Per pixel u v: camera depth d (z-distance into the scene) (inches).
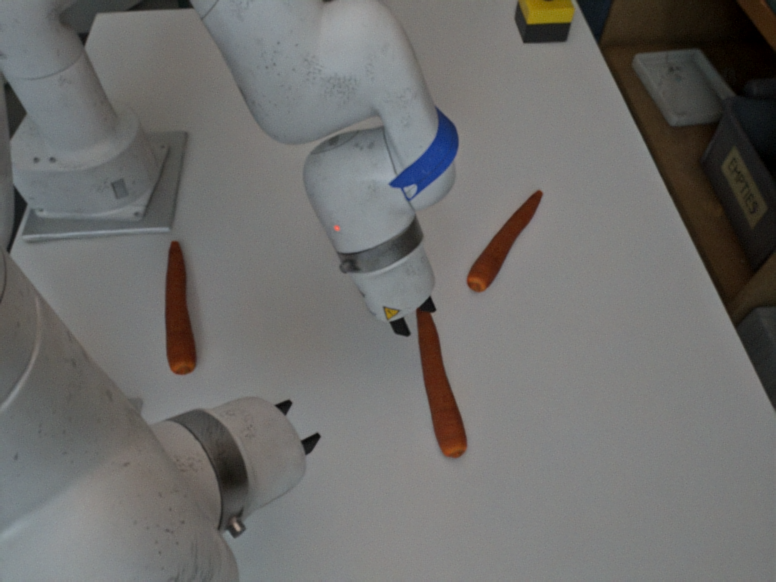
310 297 25.02
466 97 32.53
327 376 22.90
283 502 20.20
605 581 18.75
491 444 21.32
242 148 30.30
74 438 7.54
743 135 42.60
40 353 6.59
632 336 23.84
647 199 28.12
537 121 31.36
